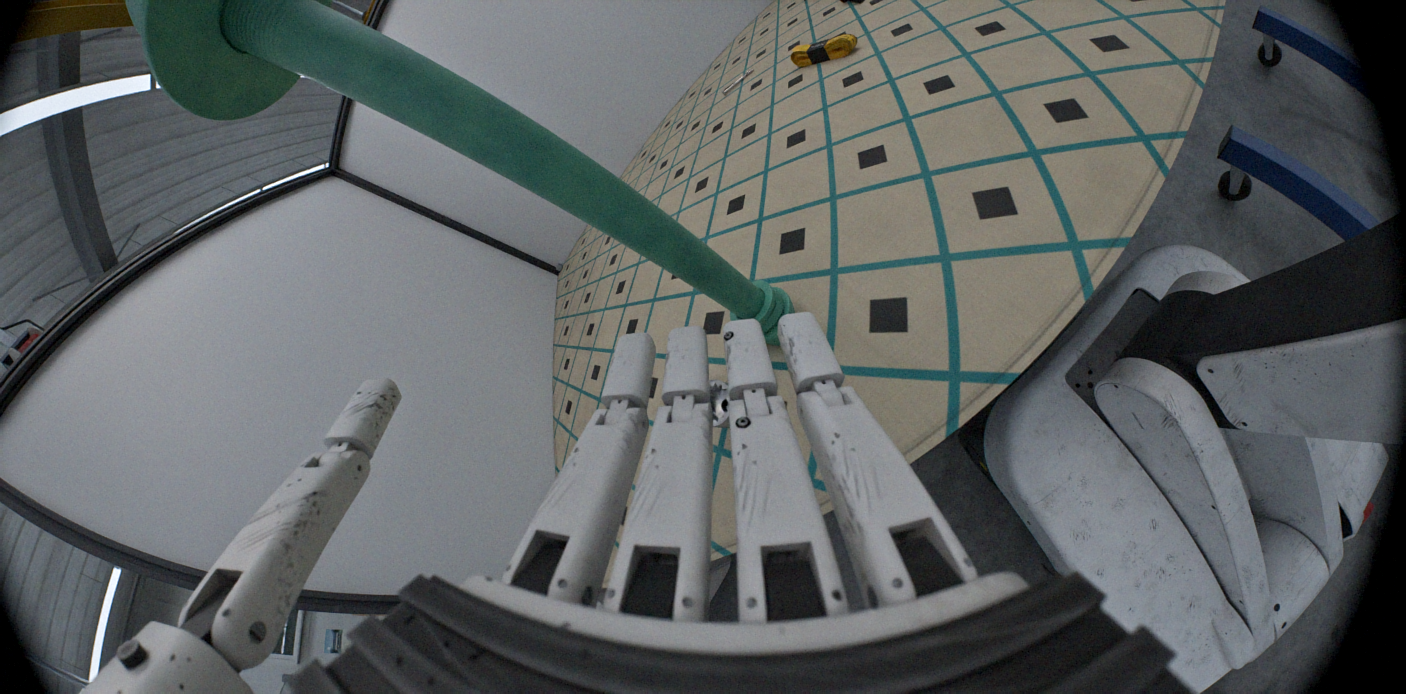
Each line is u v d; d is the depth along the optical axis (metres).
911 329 0.127
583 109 0.564
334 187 0.365
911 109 0.151
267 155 1.103
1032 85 0.077
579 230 0.797
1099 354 0.203
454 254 0.567
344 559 0.131
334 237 0.321
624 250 0.473
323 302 0.258
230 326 0.125
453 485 0.275
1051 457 0.178
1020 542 0.291
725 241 0.273
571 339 0.529
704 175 0.355
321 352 0.227
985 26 0.098
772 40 0.367
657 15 0.447
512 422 0.409
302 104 1.230
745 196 0.273
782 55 0.321
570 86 0.514
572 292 0.641
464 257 0.588
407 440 0.265
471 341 0.455
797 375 0.070
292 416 0.161
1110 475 0.112
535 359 0.547
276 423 0.142
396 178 0.478
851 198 0.178
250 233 0.176
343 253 0.325
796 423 0.162
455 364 0.398
